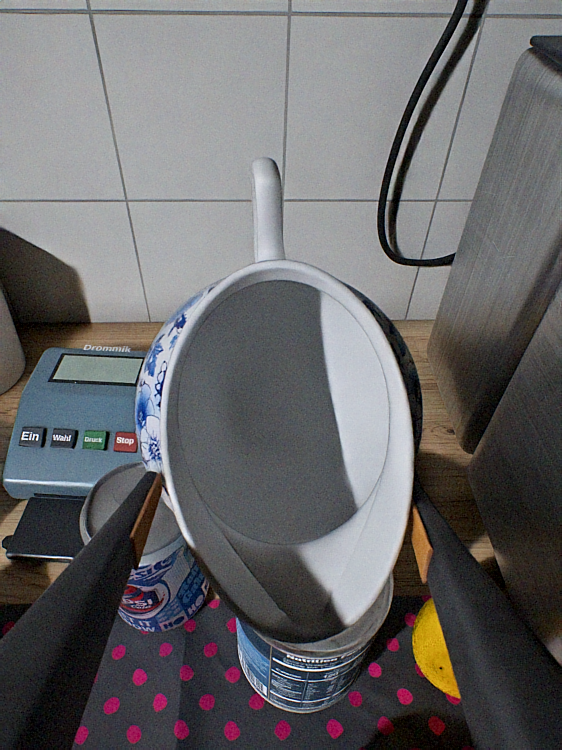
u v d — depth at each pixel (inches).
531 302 13.20
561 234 11.87
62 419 16.79
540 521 12.75
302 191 19.26
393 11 15.33
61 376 17.63
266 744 12.41
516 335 13.98
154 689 13.12
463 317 17.26
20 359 20.68
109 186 18.90
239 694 13.14
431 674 12.04
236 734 12.54
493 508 15.25
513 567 14.11
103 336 22.85
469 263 16.74
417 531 5.47
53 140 17.68
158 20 15.31
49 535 15.65
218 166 18.49
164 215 19.79
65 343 22.49
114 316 23.22
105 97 16.77
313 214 19.94
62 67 16.12
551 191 12.13
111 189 18.99
